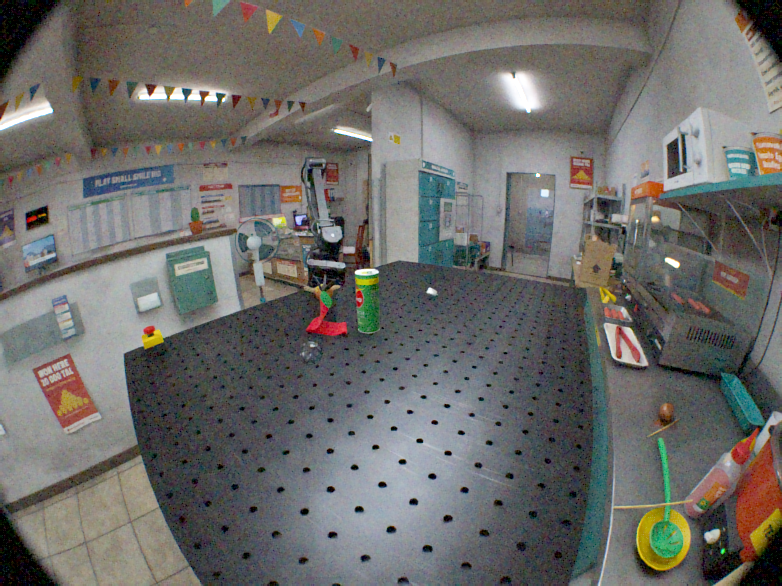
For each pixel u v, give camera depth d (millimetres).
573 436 355
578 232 4180
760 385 209
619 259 1640
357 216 7146
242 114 3130
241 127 3698
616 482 275
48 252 1602
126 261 893
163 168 3204
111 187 2469
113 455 773
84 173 1940
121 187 2631
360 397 496
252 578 149
